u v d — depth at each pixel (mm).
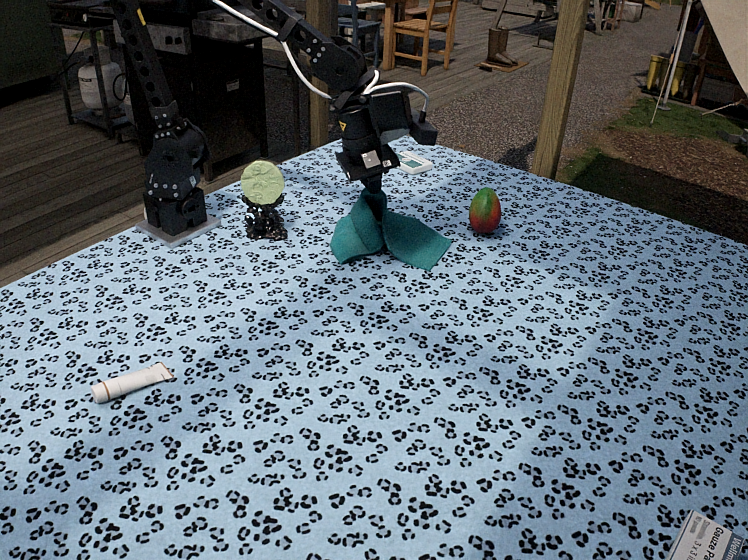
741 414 715
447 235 1093
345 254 993
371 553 548
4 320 822
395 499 603
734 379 773
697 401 736
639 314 901
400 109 855
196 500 588
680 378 775
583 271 1004
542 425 698
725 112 4886
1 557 507
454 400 731
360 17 5756
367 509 591
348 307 890
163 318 847
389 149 949
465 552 551
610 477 631
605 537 565
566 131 4089
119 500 580
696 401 736
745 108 4902
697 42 8495
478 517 586
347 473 630
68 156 3387
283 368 769
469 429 690
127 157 3381
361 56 863
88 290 898
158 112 932
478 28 7727
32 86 4800
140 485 599
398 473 632
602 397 741
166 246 1022
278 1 825
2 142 3602
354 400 725
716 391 752
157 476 611
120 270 951
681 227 1169
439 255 1022
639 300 934
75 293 890
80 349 778
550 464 647
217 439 661
